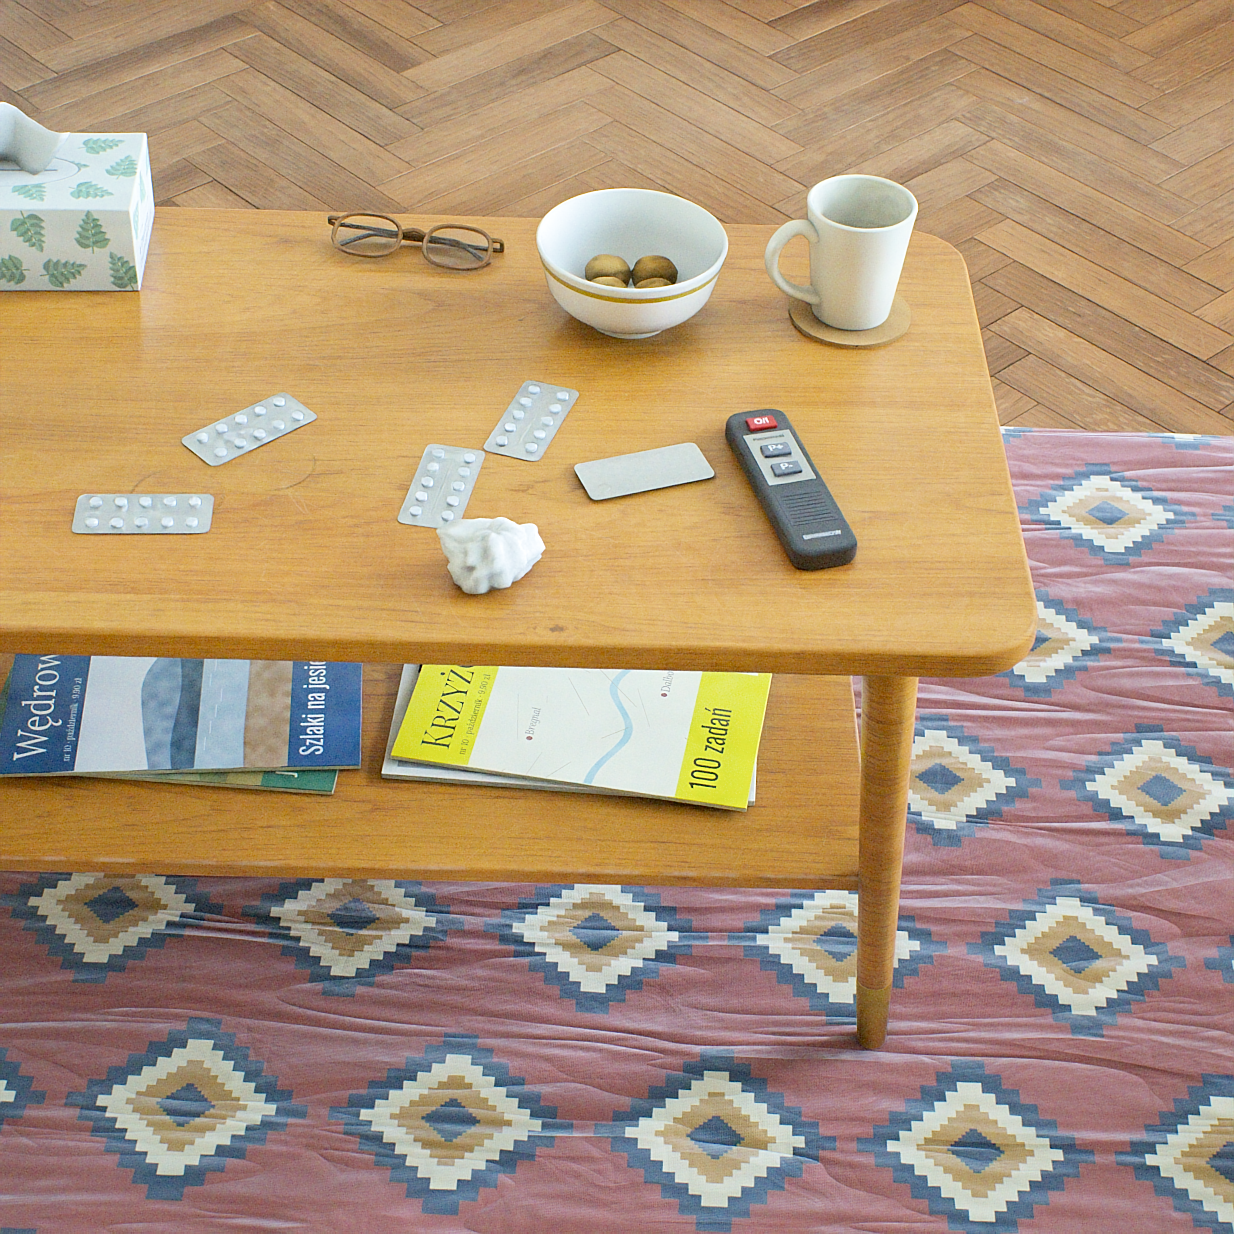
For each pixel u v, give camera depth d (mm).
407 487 1622
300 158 2887
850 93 3060
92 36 3108
